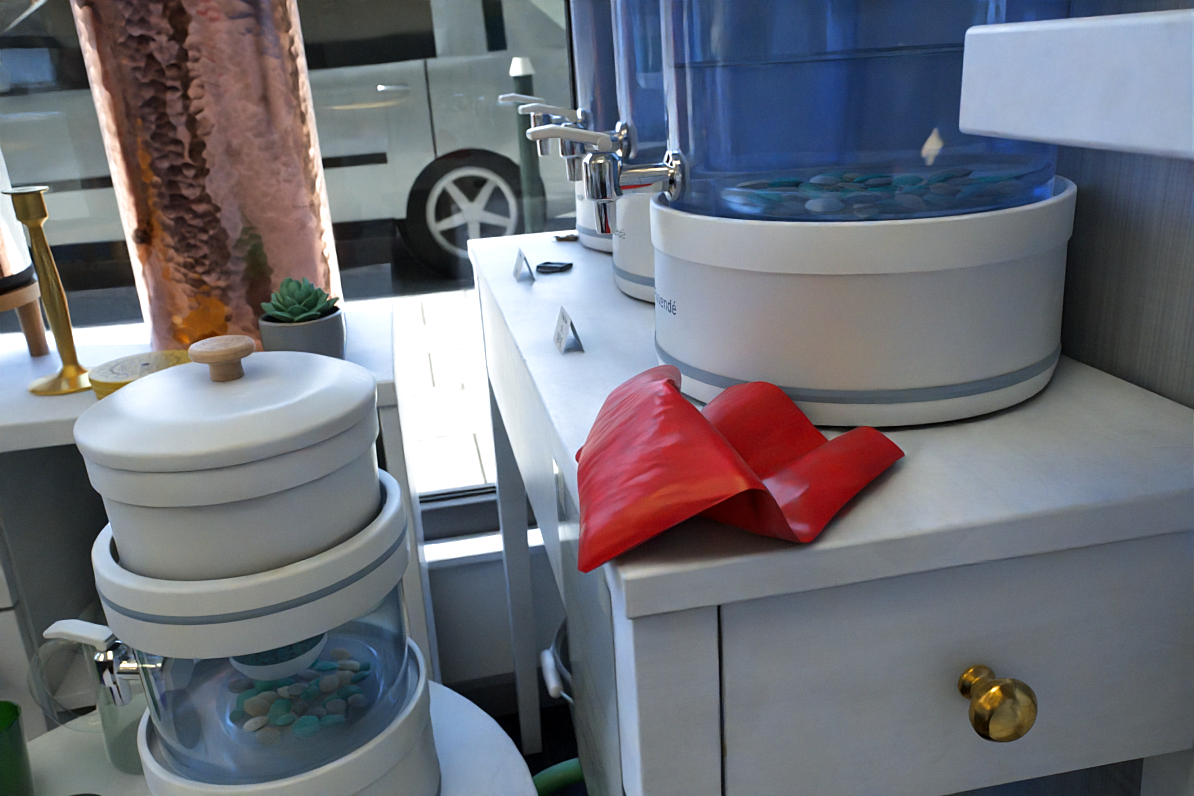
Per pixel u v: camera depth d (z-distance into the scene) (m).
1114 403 0.597
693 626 0.459
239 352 0.646
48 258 0.995
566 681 1.236
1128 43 0.287
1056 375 0.650
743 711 0.483
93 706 1.157
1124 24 0.288
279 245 1.064
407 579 1.065
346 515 0.654
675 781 0.486
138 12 0.958
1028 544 0.476
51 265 0.998
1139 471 0.507
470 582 1.508
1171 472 0.504
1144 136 0.285
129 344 1.176
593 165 0.606
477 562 1.480
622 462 0.460
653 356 0.742
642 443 0.458
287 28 1.042
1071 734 0.532
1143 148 0.286
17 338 1.233
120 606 0.625
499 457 1.318
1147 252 0.618
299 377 0.661
